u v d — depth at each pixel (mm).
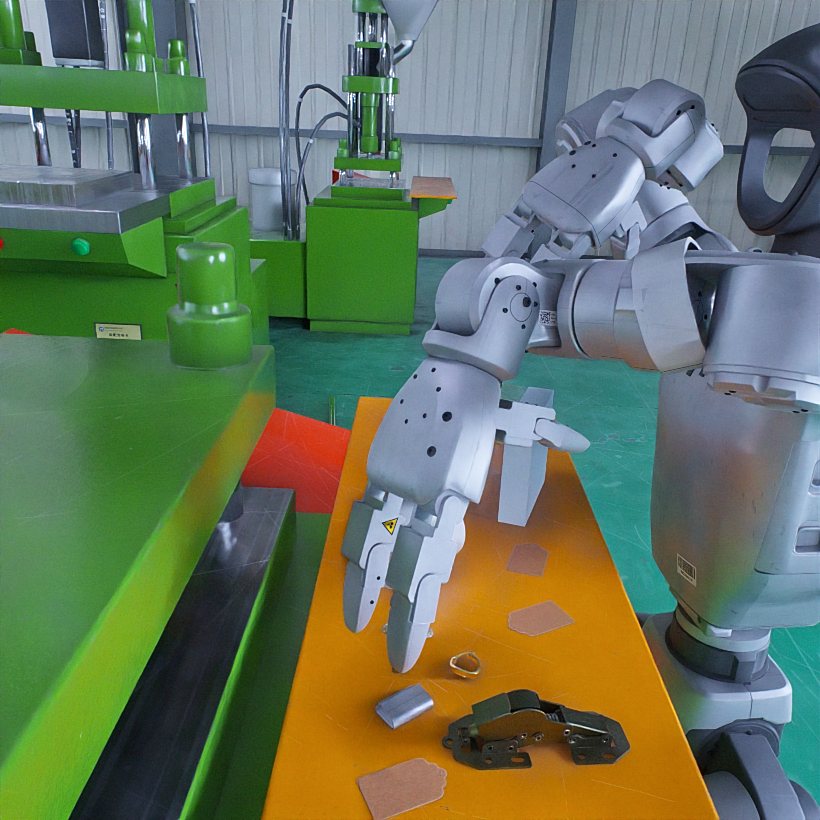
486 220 6660
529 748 464
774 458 580
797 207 565
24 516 401
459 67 6215
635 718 491
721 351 382
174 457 472
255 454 1003
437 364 445
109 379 593
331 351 4108
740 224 6634
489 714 454
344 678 513
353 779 438
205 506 481
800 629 2046
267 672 602
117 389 574
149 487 435
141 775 436
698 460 650
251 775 512
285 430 1094
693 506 668
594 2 6028
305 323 4595
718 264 385
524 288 439
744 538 619
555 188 630
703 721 714
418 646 423
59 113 6411
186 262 600
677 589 719
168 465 462
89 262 2223
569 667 532
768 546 611
